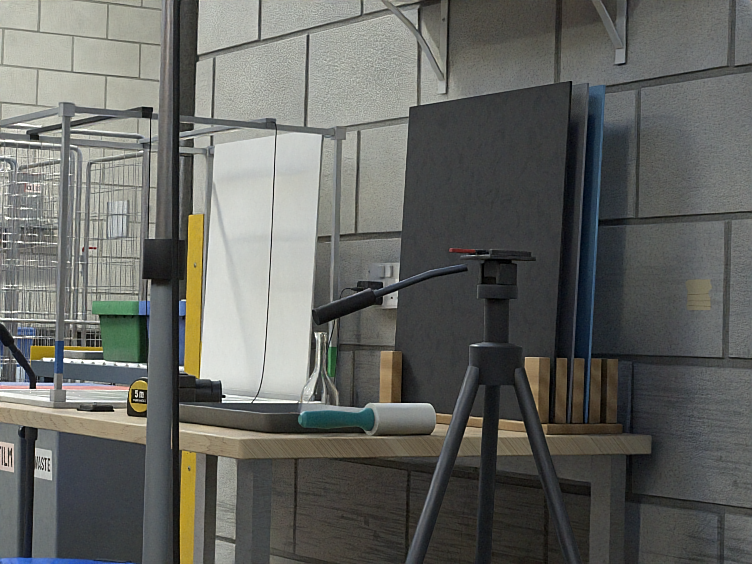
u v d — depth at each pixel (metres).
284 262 3.925
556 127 3.077
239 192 4.122
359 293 2.432
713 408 2.973
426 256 3.377
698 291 3.012
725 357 2.960
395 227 3.793
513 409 3.118
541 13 3.397
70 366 7.024
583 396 3.064
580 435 3.006
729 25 2.976
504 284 2.446
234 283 4.110
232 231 4.136
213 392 3.333
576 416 3.056
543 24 3.391
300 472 4.088
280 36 4.243
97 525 5.843
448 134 3.347
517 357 2.445
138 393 3.226
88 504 5.825
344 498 3.925
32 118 3.631
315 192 3.836
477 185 3.257
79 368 6.951
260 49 4.313
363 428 2.843
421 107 3.430
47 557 5.835
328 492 3.982
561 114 3.068
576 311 3.106
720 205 2.977
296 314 3.865
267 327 3.966
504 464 3.304
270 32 4.276
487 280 2.480
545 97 3.109
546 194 3.086
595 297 3.238
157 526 1.900
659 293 3.094
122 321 6.949
